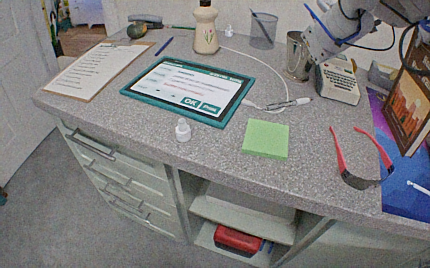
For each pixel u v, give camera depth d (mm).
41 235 1056
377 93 507
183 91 484
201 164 370
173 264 1038
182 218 759
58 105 480
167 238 1138
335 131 419
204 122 426
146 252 1075
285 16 646
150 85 501
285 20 656
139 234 1144
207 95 474
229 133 414
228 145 395
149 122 434
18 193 1236
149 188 661
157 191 654
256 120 423
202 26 558
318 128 424
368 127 429
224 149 389
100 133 448
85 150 699
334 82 477
